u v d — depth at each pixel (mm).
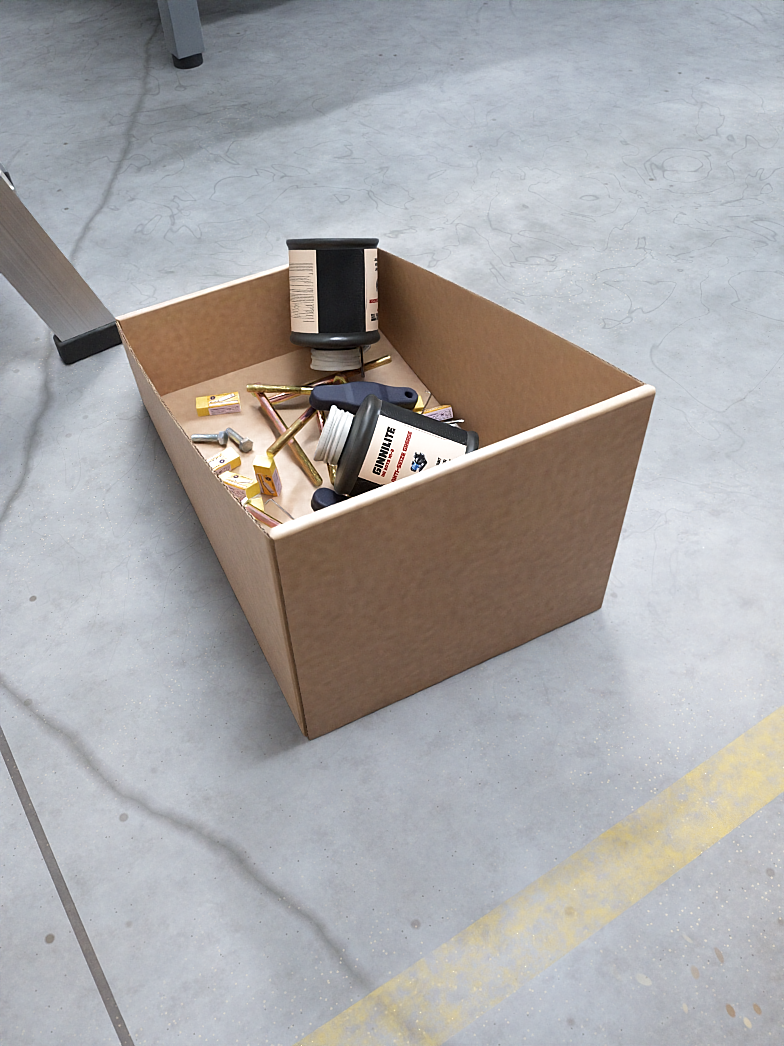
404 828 662
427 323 905
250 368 996
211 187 1253
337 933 616
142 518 865
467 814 667
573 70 1452
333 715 699
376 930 616
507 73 1451
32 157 1334
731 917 612
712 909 616
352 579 591
